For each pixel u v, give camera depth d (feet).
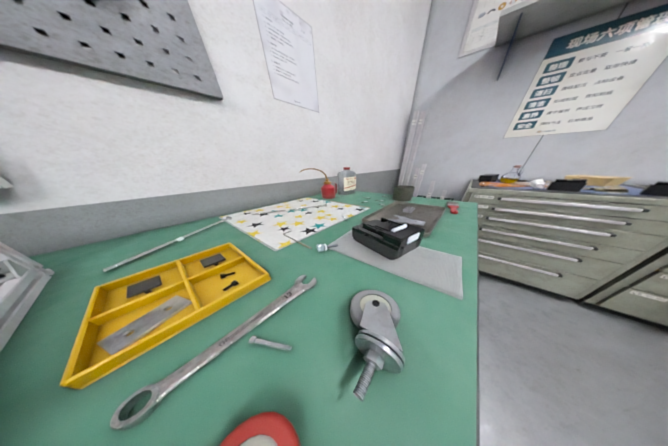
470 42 3.227
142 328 0.492
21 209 0.902
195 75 1.178
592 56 2.575
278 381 0.377
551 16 2.436
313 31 1.750
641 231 2.060
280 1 1.446
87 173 1.019
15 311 0.552
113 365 0.399
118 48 0.921
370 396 0.349
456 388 0.358
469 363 0.401
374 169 3.956
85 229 1.086
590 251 2.415
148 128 1.138
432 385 0.364
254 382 0.376
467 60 3.370
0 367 0.418
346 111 2.546
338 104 2.372
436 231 1.159
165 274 0.754
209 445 0.293
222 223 1.432
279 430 0.271
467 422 0.311
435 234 1.112
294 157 2.121
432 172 4.796
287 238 1.100
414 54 3.494
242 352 0.437
